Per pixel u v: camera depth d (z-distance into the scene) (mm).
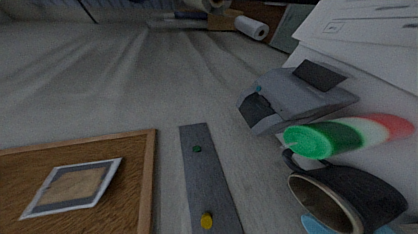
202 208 226
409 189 137
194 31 1385
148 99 458
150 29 1361
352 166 184
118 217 208
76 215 207
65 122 363
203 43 1043
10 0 1234
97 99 446
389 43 123
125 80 550
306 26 194
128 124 367
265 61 797
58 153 284
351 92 165
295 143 128
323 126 118
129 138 321
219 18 1297
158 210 224
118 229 197
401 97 127
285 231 211
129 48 868
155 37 1119
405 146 132
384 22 123
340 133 109
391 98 134
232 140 342
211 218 206
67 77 547
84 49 814
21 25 1235
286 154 208
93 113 394
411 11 108
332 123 124
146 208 214
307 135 118
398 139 130
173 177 266
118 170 263
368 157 164
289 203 241
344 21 151
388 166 148
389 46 124
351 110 169
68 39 960
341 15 153
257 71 680
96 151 291
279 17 890
